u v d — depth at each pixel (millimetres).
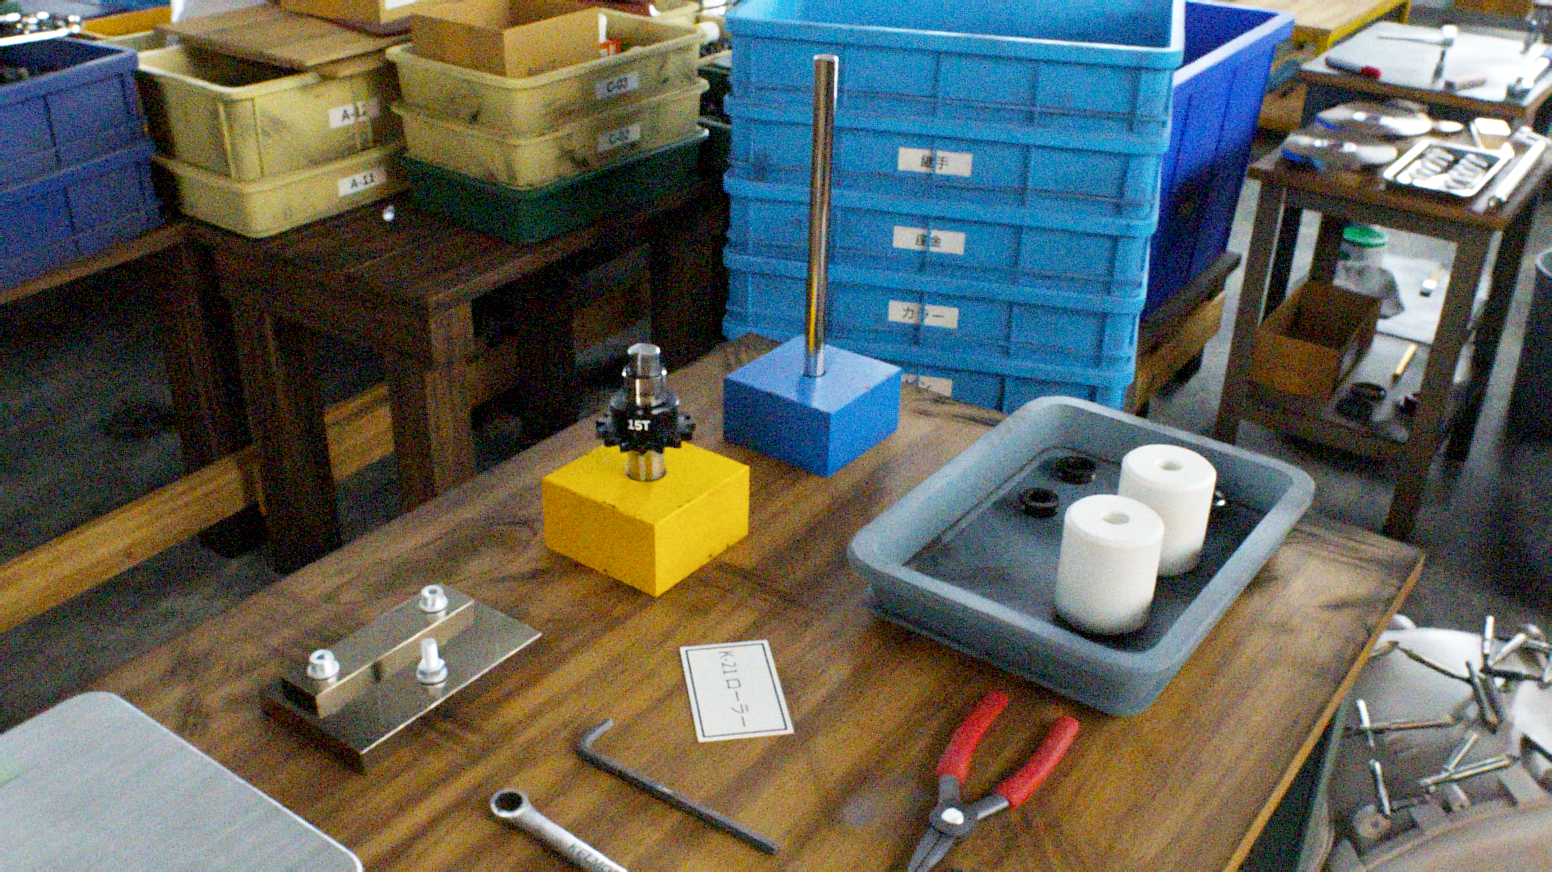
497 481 1125
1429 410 2488
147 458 2819
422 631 910
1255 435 3003
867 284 1948
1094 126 1791
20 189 1930
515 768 837
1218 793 832
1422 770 1337
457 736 861
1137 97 1763
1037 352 1945
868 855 783
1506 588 2521
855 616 977
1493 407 3141
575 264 3038
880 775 839
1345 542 1074
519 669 918
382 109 2250
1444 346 2433
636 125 2242
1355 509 2747
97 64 1998
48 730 823
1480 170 2470
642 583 996
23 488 2710
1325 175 2457
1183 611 969
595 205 2226
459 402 2132
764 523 1080
